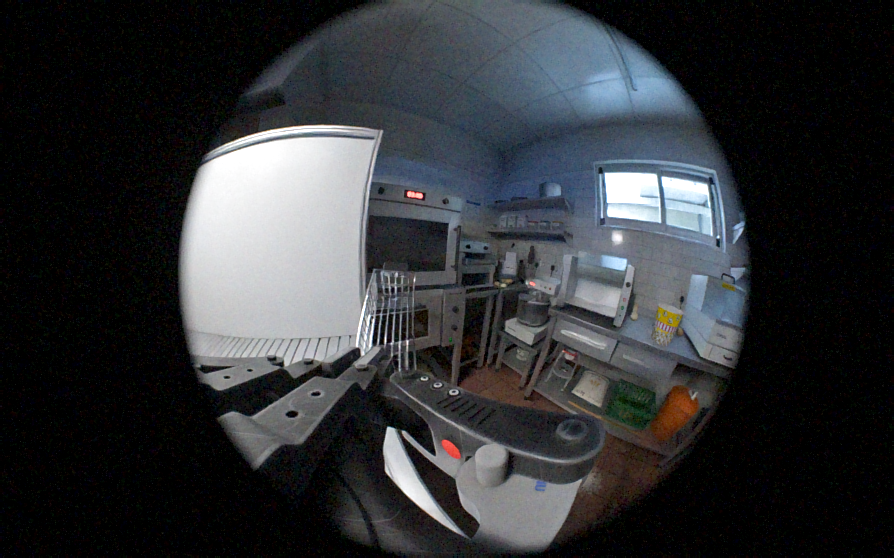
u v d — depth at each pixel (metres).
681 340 0.327
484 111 1.153
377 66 0.445
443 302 0.975
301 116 0.351
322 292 0.494
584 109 0.729
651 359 0.395
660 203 0.626
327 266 0.494
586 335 0.753
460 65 0.570
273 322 0.353
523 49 0.332
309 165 0.350
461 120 1.336
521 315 1.249
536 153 1.574
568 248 1.432
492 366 1.576
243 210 0.193
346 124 0.856
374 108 0.940
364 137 0.446
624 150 0.741
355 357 0.073
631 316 0.731
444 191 1.642
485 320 1.403
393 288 0.889
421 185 1.483
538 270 1.745
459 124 1.413
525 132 1.398
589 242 1.242
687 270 0.448
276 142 0.203
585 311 0.918
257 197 0.231
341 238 0.510
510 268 1.449
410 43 0.297
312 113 0.451
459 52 0.433
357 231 0.542
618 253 1.012
